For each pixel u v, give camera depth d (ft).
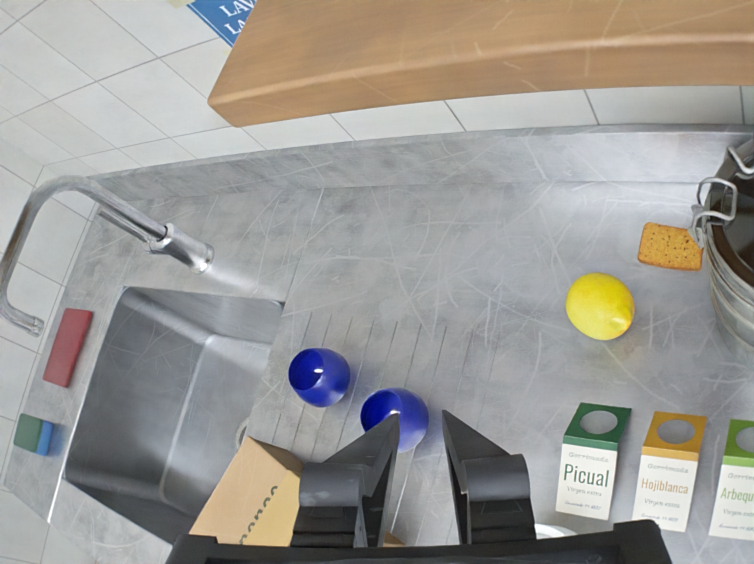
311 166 2.720
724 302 1.372
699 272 1.845
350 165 2.615
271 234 2.963
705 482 1.583
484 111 2.059
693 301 1.821
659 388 1.777
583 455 1.734
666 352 1.809
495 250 2.292
